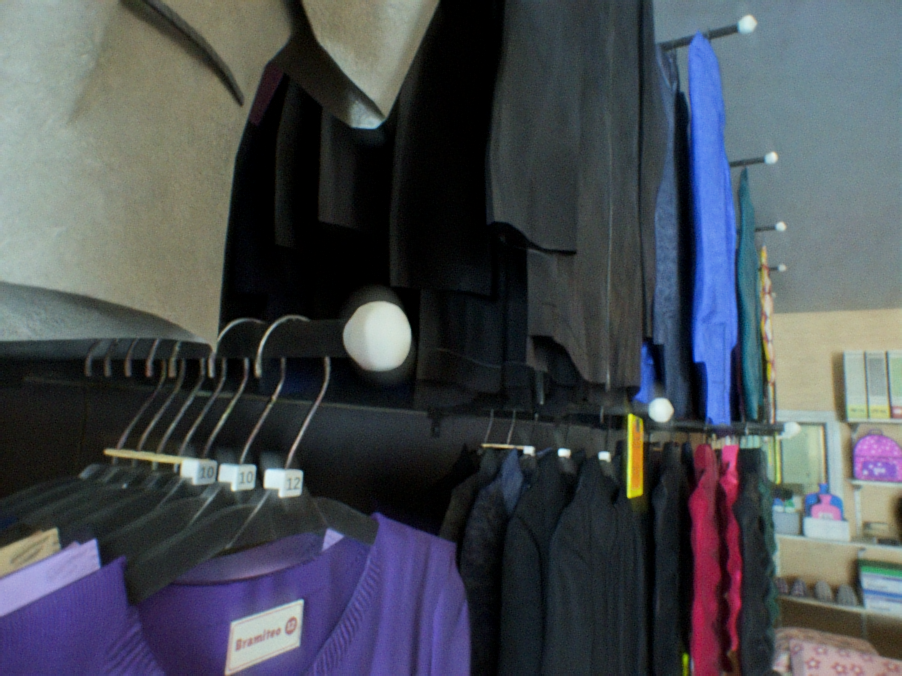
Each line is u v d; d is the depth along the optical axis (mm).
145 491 308
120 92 112
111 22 110
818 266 2958
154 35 120
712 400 954
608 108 591
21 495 309
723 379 1096
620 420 1174
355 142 432
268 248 475
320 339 281
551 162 392
